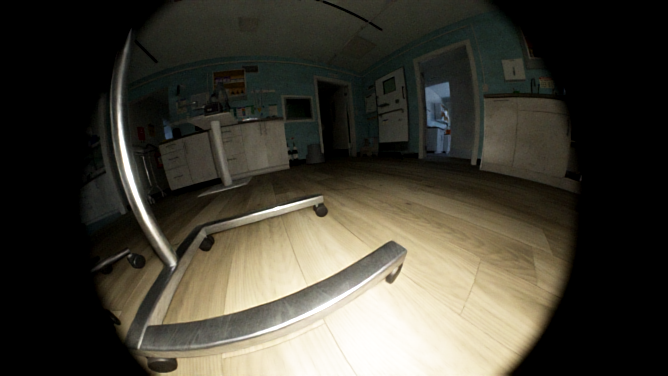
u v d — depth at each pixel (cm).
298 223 46.4
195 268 23.9
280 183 114.0
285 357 10.1
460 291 14.4
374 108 284.5
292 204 42.1
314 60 216.0
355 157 313.9
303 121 250.5
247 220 35.9
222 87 116.4
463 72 149.1
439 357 6.9
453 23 66.0
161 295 8.6
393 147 243.4
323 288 13.9
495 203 36.7
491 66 63.1
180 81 111.8
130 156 8.3
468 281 15.3
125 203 77.4
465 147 205.3
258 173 195.7
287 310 11.2
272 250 33.1
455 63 152.8
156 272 18.3
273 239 37.9
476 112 110.8
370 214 47.5
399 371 7.1
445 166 130.5
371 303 17.7
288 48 165.5
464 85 156.9
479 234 25.1
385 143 258.6
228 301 17.6
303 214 52.9
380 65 219.2
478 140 121.6
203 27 61.1
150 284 14.1
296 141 257.7
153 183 148.6
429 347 8.7
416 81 172.4
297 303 12.1
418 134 212.1
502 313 6.8
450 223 33.5
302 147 267.5
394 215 44.4
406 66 174.6
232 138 156.8
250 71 170.1
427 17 75.9
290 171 183.3
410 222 38.7
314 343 12.3
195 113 148.1
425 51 130.8
